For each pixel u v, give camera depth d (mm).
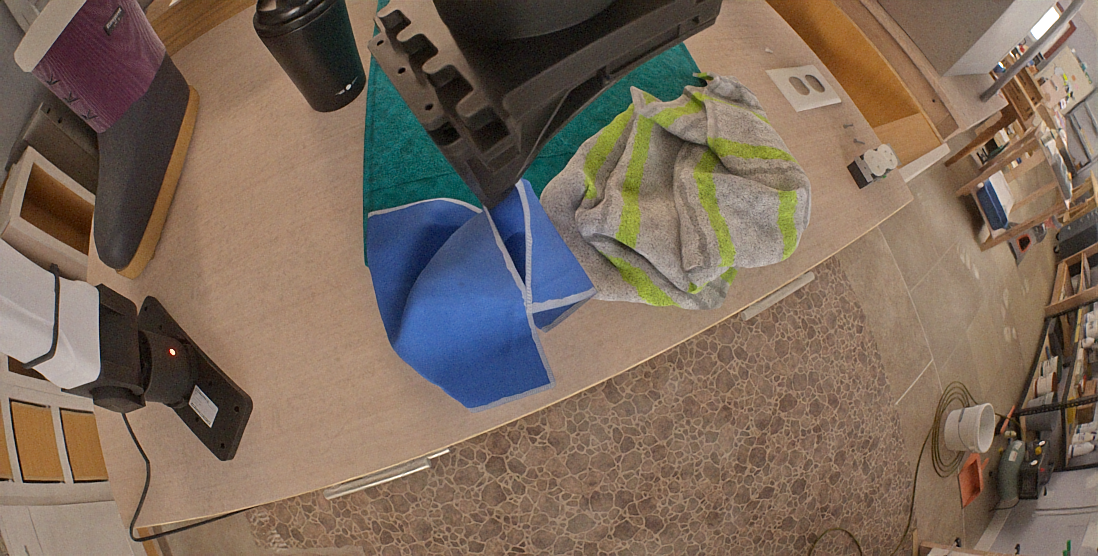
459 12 83
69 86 124
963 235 1574
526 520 1039
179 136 302
